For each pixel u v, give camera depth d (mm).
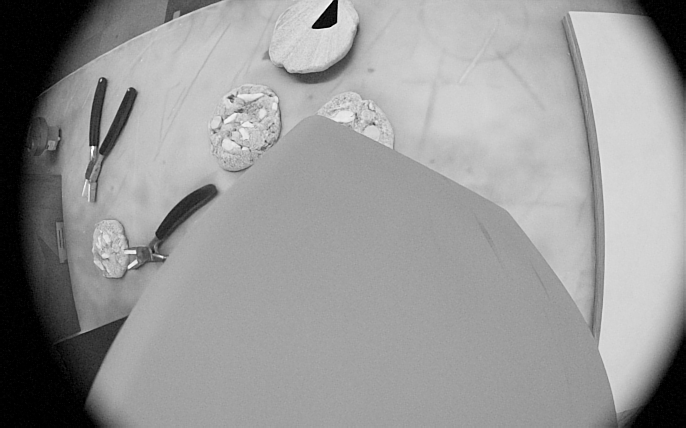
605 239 148
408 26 176
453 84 173
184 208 207
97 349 172
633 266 144
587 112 152
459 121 174
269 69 197
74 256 261
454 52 172
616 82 141
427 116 178
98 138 241
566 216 163
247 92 191
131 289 239
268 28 196
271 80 197
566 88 158
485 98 170
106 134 226
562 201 164
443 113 176
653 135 137
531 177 167
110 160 237
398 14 177
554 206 165
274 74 196
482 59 168
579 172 160
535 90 163
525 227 169
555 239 166
